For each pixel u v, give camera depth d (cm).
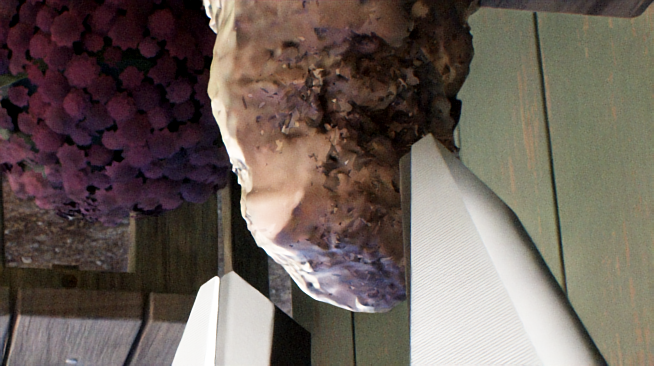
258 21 18.3
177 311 157.1
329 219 17.8
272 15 18.2
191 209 172.4
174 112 128.9
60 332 158.7
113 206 134.1
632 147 85.7
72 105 126.7
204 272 170.1
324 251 18.0
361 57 18.1
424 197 14.8
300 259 18.4
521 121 101.3
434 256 14.1
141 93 127.0
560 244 94.8
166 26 125.6
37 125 130.3
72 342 161.4
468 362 12.8
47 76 127.2
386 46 17.9
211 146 132.2
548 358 12.4
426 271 14.0
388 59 18.3
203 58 128.4
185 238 171.1
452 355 13.0
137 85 127.2
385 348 192.1
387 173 17.9
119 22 125.8
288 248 18.1
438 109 18.8
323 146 17.8
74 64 125.9
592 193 90.4
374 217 17.8
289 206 17.9
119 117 127.2
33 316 154.8
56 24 125.4
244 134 18.3
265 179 18.2
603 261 88.6
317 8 17.9
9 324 165.8
